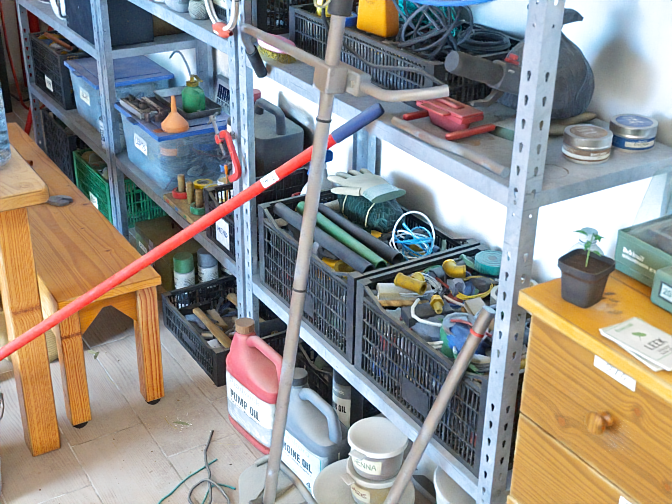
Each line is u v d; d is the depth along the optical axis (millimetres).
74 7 3340
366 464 2037
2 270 2229
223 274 3162
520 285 1590
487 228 2259
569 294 1439
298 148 2851
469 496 2003
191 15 2497
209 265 3093
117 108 3190
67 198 2867
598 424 1359
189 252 3180
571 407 1447
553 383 1470
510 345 1639
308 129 2902
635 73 1776
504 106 1909
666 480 1312
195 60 3524
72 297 2364
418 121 1823
